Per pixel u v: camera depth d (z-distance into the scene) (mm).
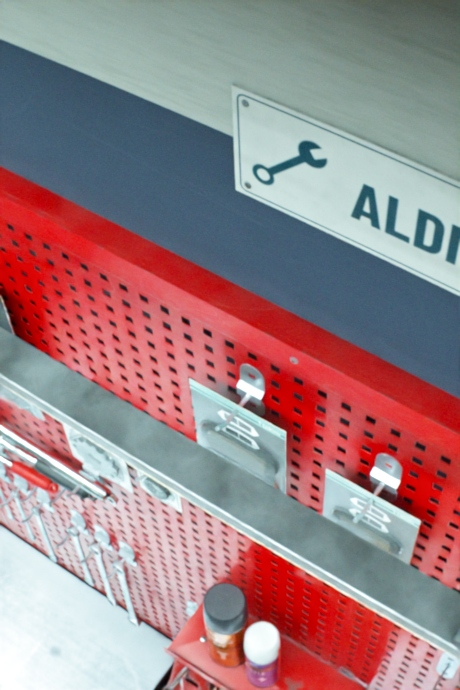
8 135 1088
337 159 806
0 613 2085
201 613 1639
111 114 949
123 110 933
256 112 823
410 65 696
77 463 1602
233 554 1477
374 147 771
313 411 1044
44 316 1277
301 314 999
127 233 1077
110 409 828
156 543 1652
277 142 834
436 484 1073
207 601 1440
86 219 1091
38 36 928
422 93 708
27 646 2041
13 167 1131
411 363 947
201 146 903
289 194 873
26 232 1144
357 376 959
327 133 791
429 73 691
